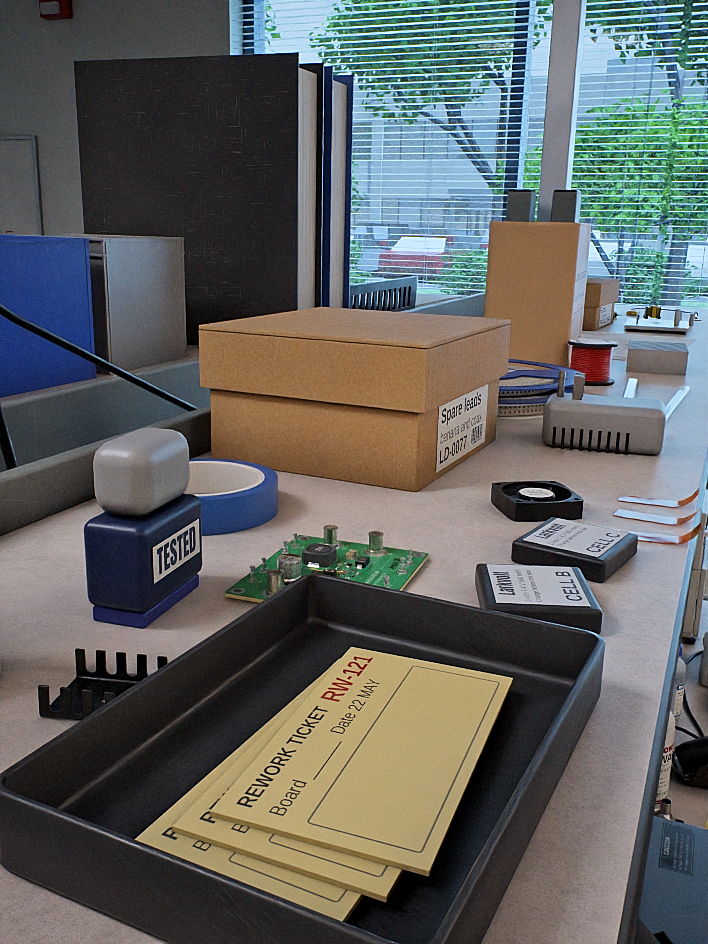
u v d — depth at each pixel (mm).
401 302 1430
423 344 484
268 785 228
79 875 196
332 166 1087
